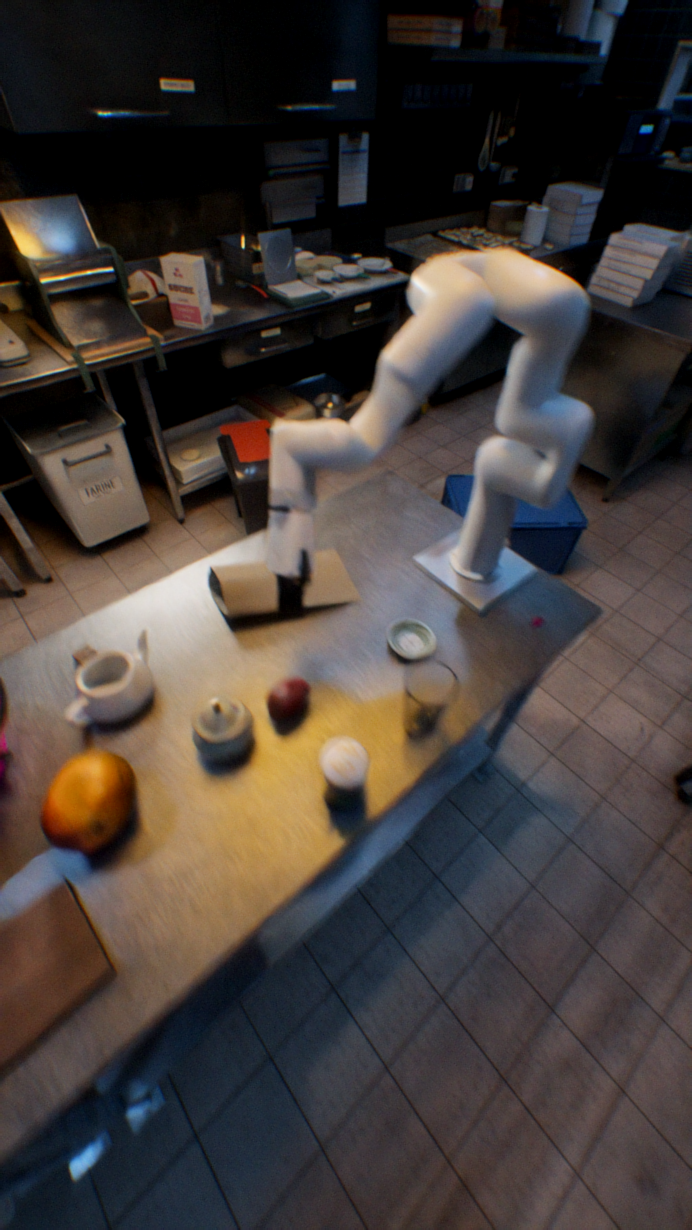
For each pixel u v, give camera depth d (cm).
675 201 339.1
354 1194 111.3
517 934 145.0
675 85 319.7
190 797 79.8
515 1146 117.0
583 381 261.8
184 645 99.6
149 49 168.7
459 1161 115.1
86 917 67.7
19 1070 58.3
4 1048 58.4
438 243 322.2
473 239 328.3
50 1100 56.8
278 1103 120.3
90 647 95.7
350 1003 133.3
